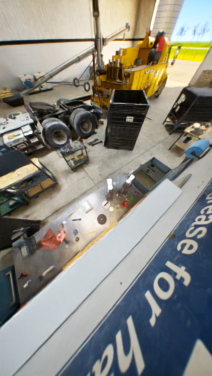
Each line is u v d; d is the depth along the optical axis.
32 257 1.132
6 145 2.456
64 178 2.821
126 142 3.180
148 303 0.153
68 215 1.404
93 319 0.209
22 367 0.233
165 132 4.085
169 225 0.324
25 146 2.741
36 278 1.028
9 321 0.274
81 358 0.153
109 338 0.150
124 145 3.317
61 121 3.078
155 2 7.215
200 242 0.175
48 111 2.932
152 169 1.983
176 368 0.085
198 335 0.091
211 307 0.100
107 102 4.181
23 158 1.549
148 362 0.100
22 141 2.588
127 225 0.419
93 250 0.371
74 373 0.140
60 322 0.272
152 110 5.356
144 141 3.739
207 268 0.133
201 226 0.206
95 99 4.481
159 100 6.249
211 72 6.587
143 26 8.567
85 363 0.142
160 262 0.209
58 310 0.286
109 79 4.026
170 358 0.092
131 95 2.830
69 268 0.342
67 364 0.160
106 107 4.347
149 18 7.986
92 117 3.323
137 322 0.141
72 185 2.685
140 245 0.355
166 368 0.089
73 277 0.328
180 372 0.082
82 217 1.386
